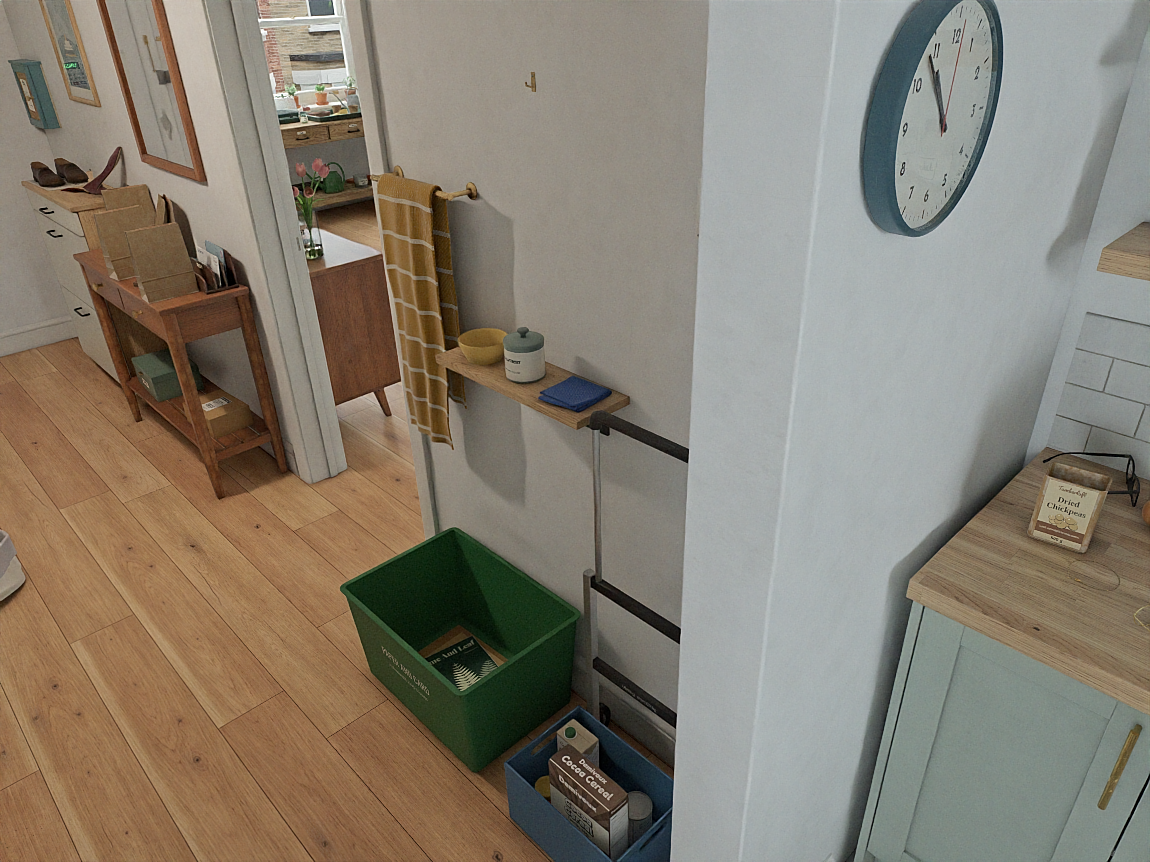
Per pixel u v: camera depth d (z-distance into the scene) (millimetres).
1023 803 1420
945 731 1486
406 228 1975
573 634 2183
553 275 1780
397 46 1887
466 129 1814
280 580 2833
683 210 1455
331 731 2254
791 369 917
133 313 3056
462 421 2299
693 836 1438
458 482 2450
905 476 1282
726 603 1145
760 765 1268
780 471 984
